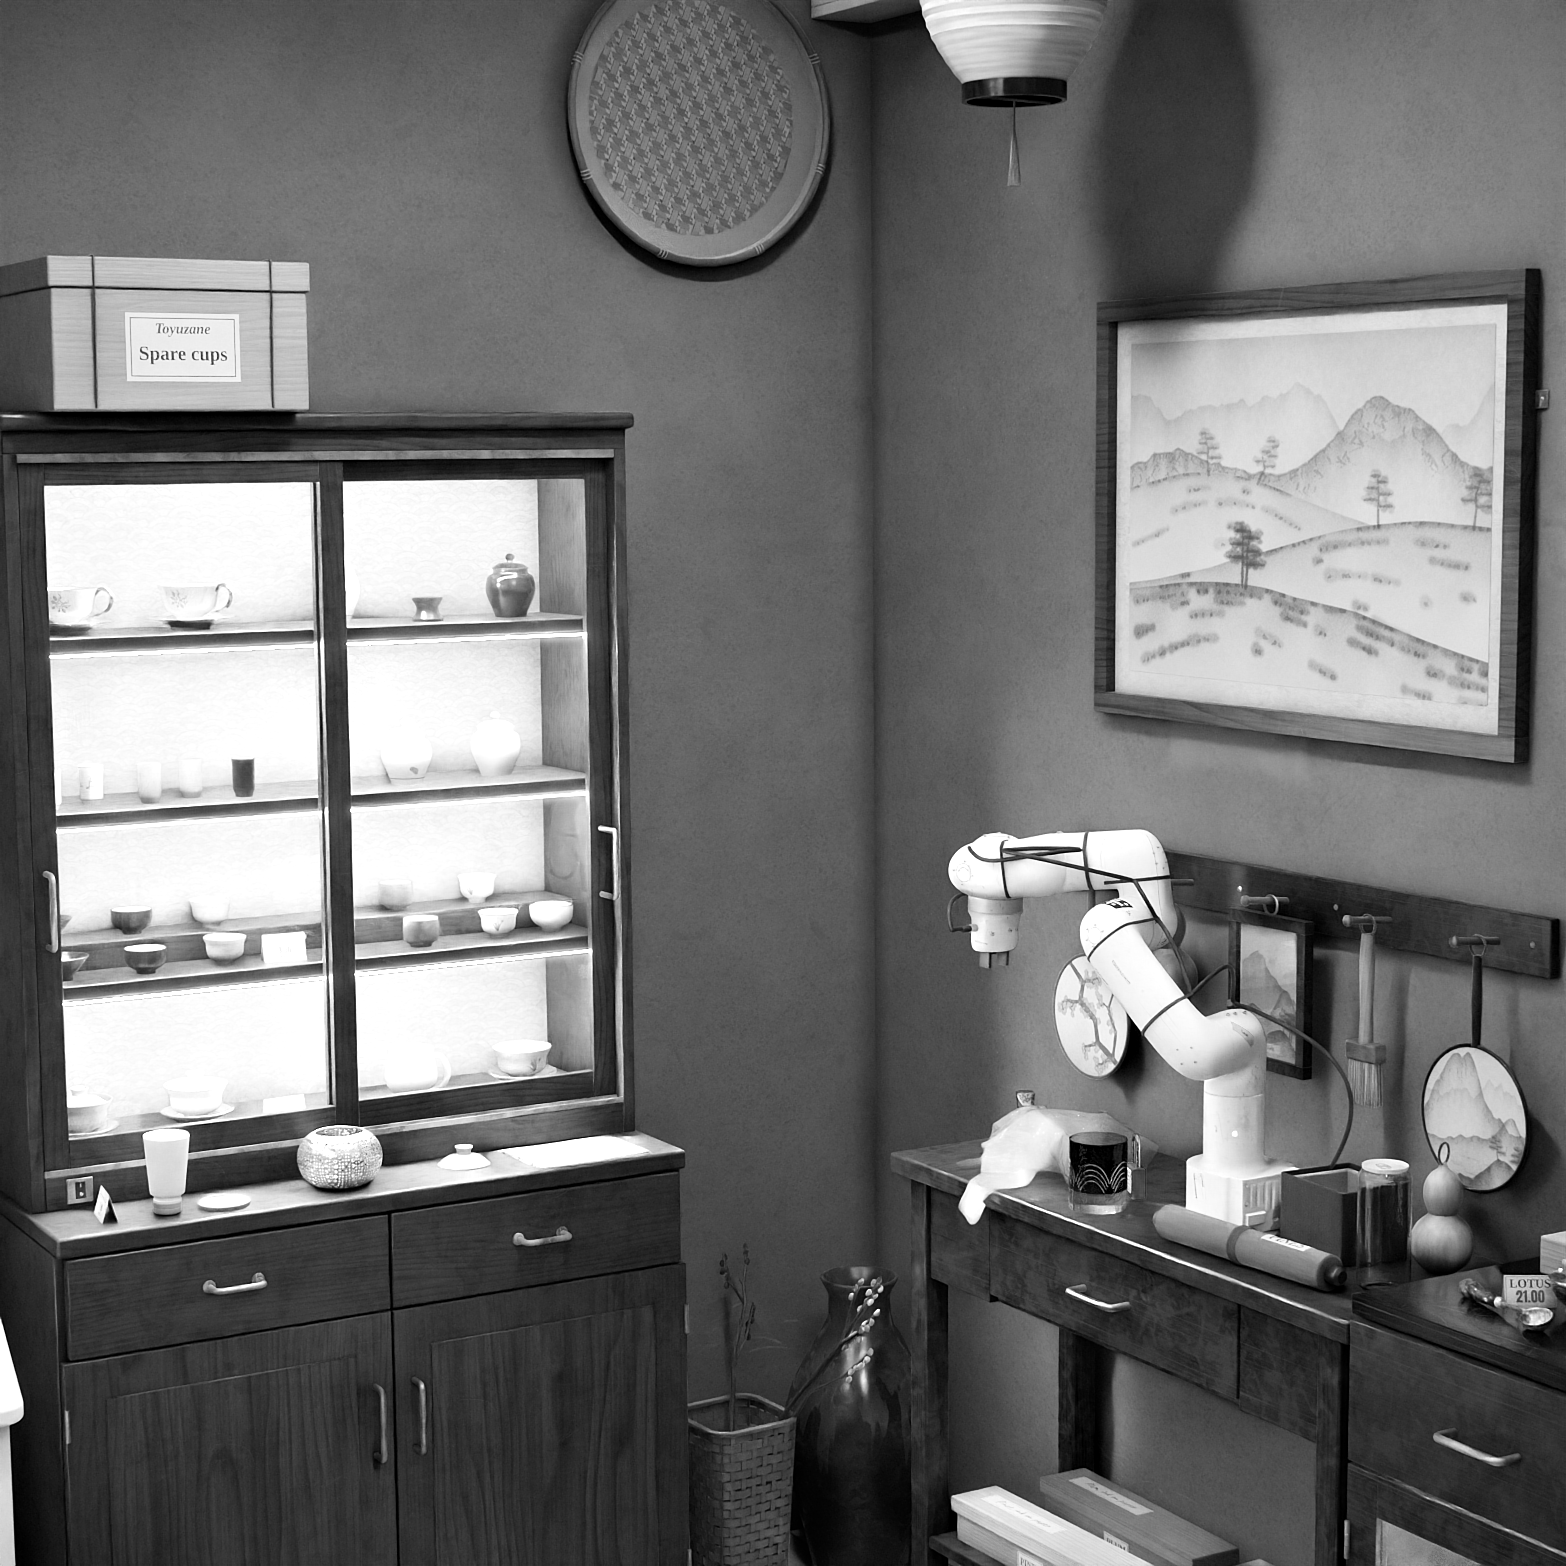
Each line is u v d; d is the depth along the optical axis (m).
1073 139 4.256
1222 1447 4.158
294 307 3.910
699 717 4.683
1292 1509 4.030
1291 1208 3.701
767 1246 4.847
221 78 4.183
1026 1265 3.998
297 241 4.265
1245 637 3.978
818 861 4.823
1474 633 3.592
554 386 4.496
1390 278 3.692
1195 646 4.074
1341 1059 3.878
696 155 4.569
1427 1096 3.663
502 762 4.351
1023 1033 4.527
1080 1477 4.315
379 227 4.327
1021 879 3.909
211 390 3.859
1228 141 3.951
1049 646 4.397
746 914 4.763
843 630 4.803
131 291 3.788
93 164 4.103
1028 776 4.468
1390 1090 3.797
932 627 4.675
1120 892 3.883
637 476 4.583
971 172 4.491
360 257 4.316
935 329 4.608
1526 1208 3.593
